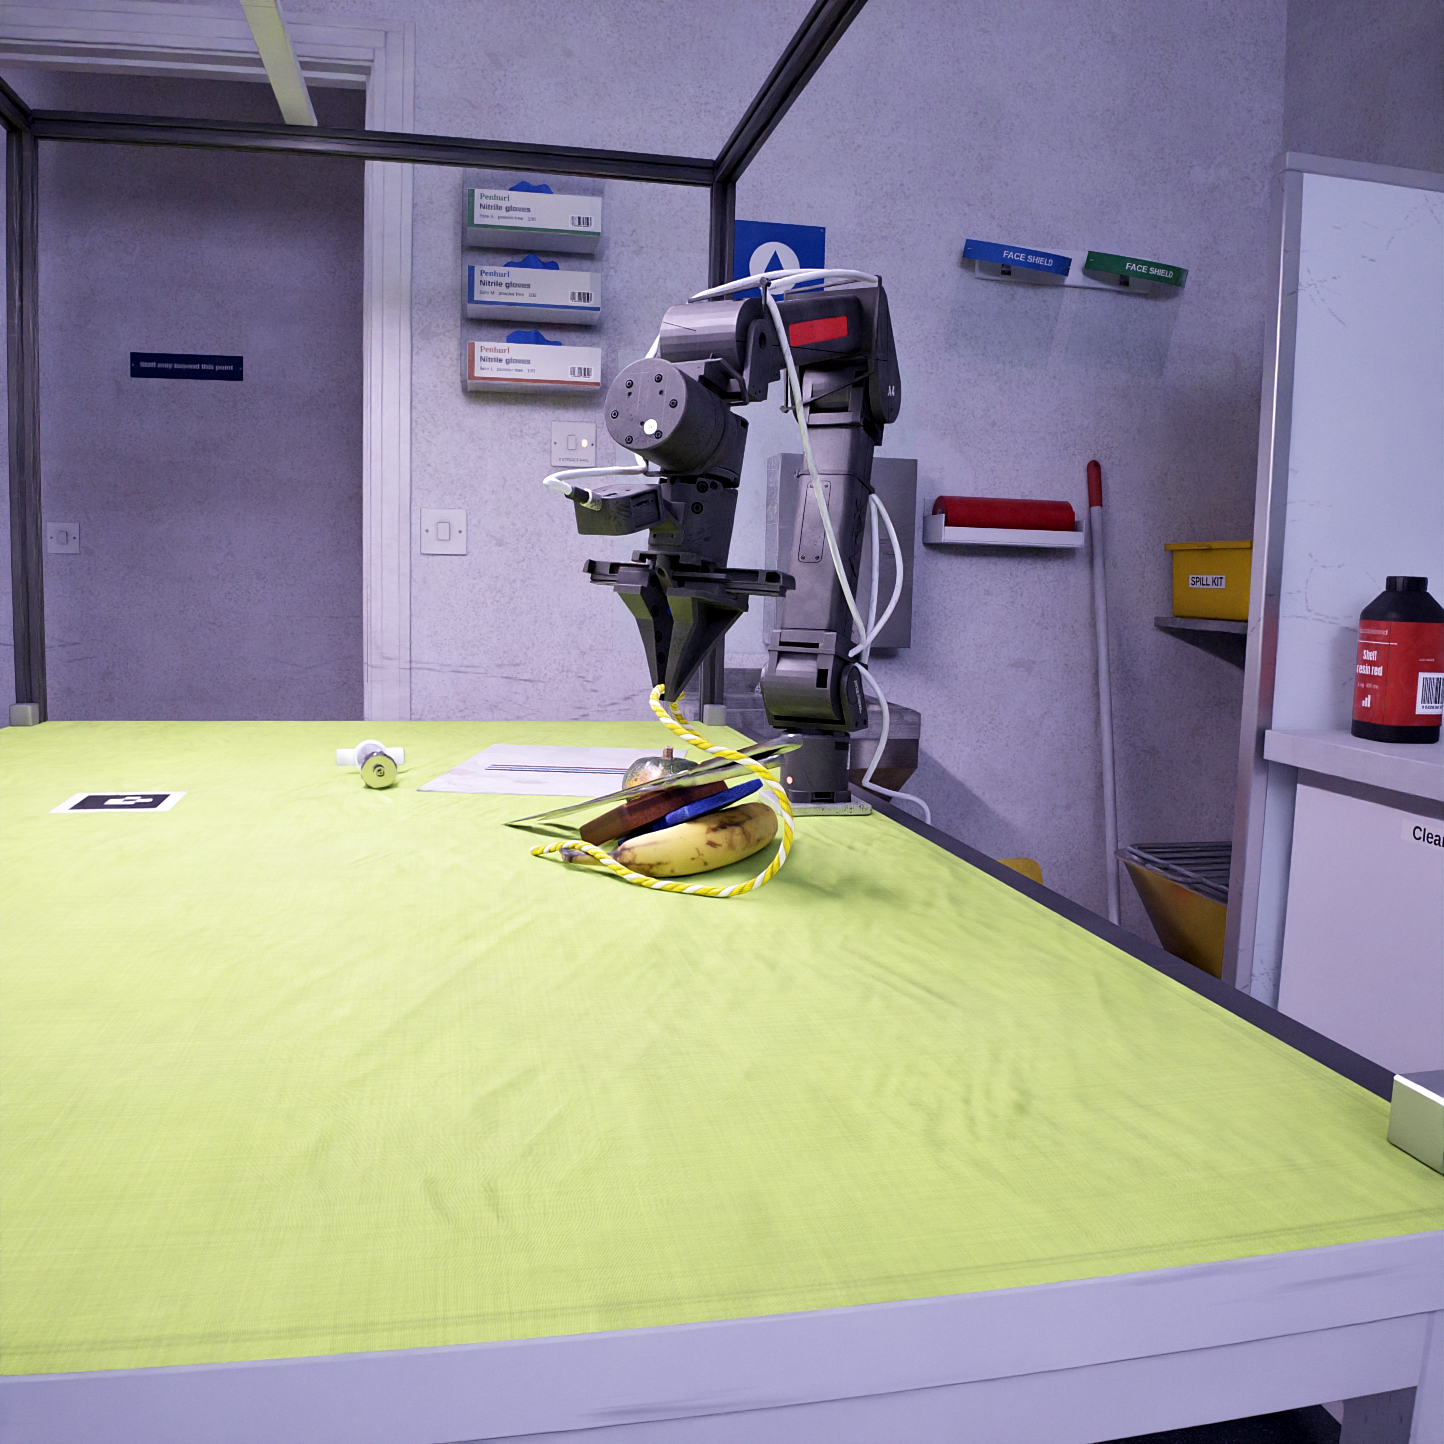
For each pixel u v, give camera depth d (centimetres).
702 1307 33.8
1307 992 155.2
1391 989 140.2
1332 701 160.3
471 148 158.1
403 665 229.8
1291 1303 37.2
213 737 146.1
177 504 333.5
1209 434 257.9
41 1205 37.7
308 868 83.0
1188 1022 57.2
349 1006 56.8
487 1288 34.4
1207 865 227.5
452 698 234.2
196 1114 44.8
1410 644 143.3
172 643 337.4
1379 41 223.6
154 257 324.9
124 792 108.7
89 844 88.0
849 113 235.7
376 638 229.1
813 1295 34.5
